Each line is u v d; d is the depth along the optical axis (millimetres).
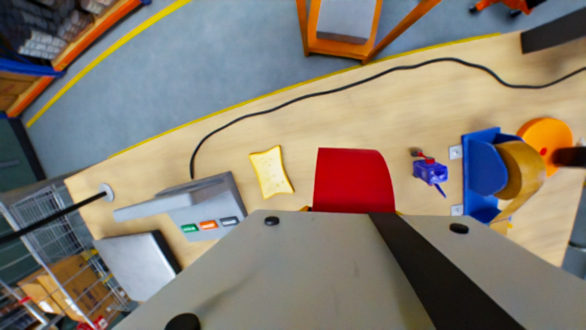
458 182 387
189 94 1283
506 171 271
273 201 466
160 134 1410
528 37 267
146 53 1233
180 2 1097
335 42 938
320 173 123
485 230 55
